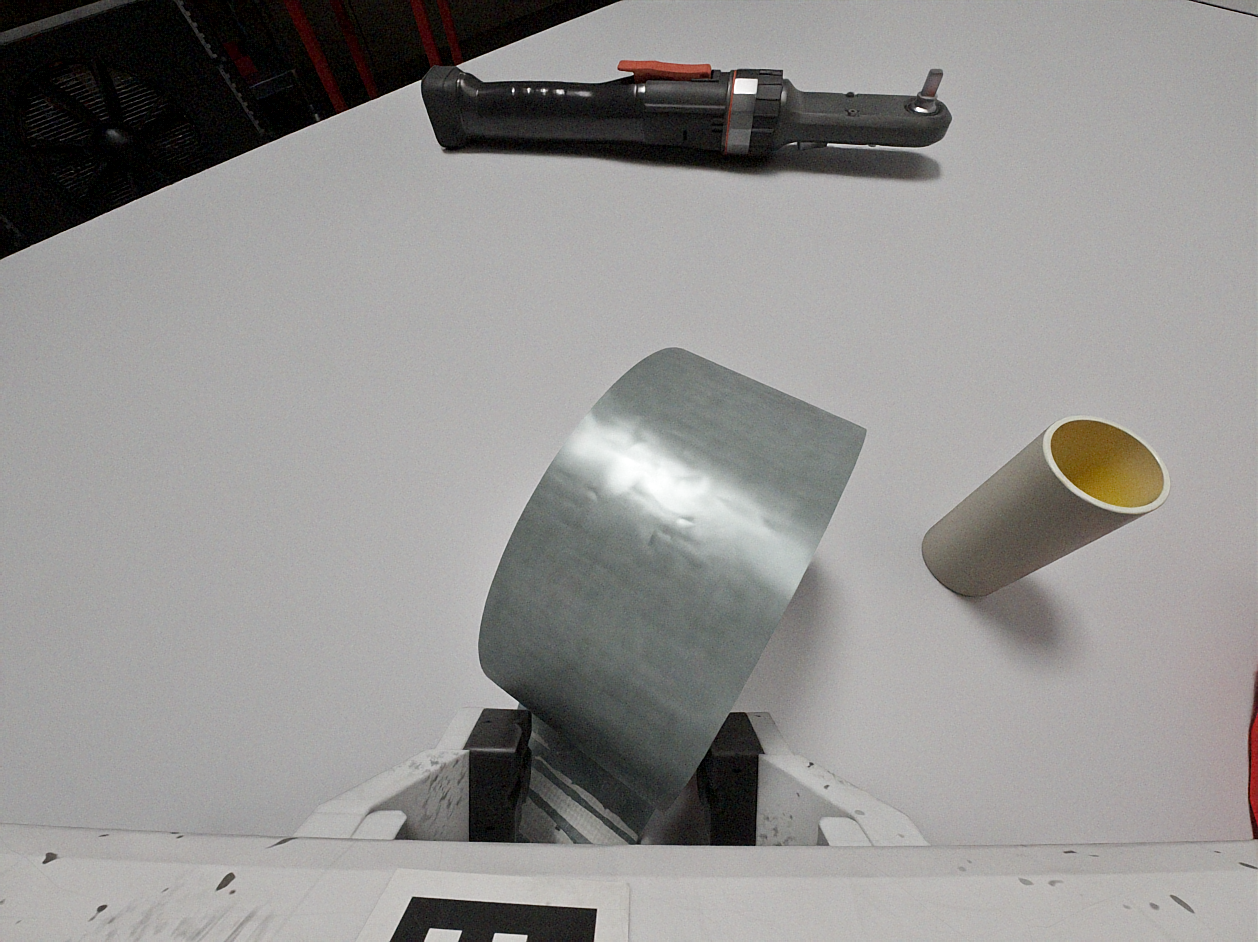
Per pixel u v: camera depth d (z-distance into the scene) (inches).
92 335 8.43
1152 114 10.55
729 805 3.50
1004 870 2.09
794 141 9.52
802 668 5.19
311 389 7.53
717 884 2.01
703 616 2.57
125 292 9.00
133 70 55.64
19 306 8.97
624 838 4.44
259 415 7.31
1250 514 5.80
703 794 3.92
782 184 9.72
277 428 7.17
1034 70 11.79
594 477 2.89
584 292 8.35
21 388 7.86
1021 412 6.71
